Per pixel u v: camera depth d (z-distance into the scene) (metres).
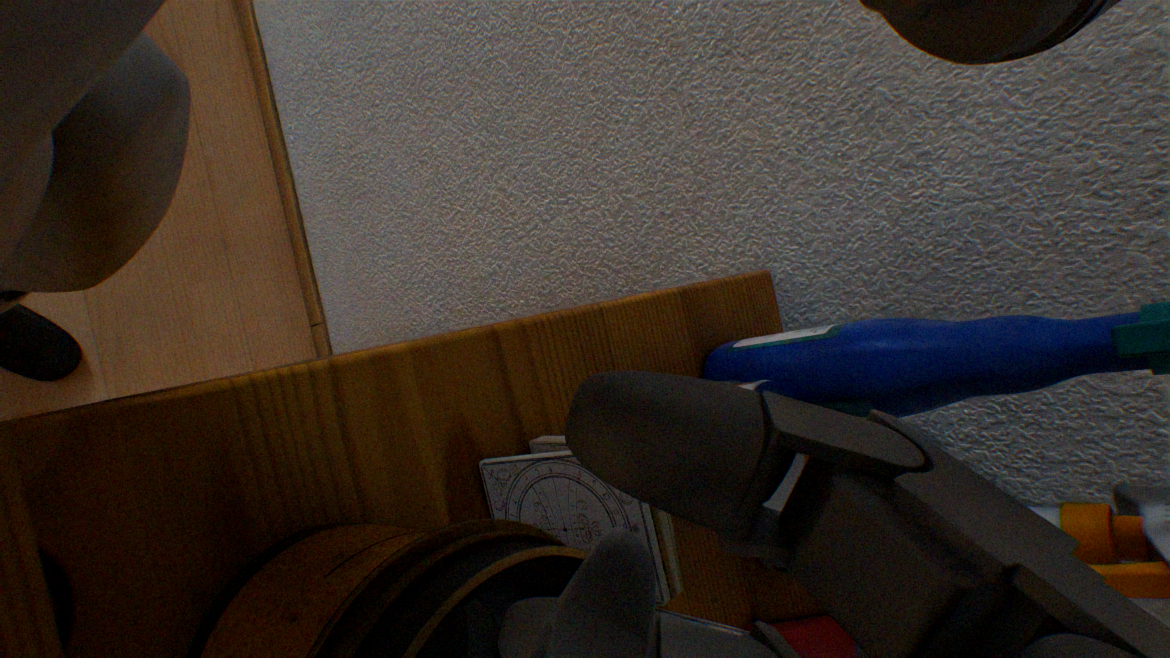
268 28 1.018
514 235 0.718
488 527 0.177
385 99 0.838
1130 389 0.383
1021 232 0.406
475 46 0.709
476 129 0.730
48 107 0.088
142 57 0.301
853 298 0.483
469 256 0.776
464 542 0.162
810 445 0.105
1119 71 0.363
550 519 0.264
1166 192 0.359
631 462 0.111
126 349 0.884
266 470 0.221
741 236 0.535
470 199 0.757
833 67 0.464
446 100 0.757
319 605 0.164
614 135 0.604
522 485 0.269
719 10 0.514
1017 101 0.396
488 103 0.710
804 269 0.504
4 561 0.171
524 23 0.655
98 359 0.860
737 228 0.537
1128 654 0.072
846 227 0.477
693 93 0.542
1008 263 0.413
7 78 0.056
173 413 0.203
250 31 1.040
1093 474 0.402
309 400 0.235
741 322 0.458
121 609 0.187
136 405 0.197
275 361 1.024
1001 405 0.429
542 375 0.317
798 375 0.363
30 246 0.376
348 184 0.933
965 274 0.431
